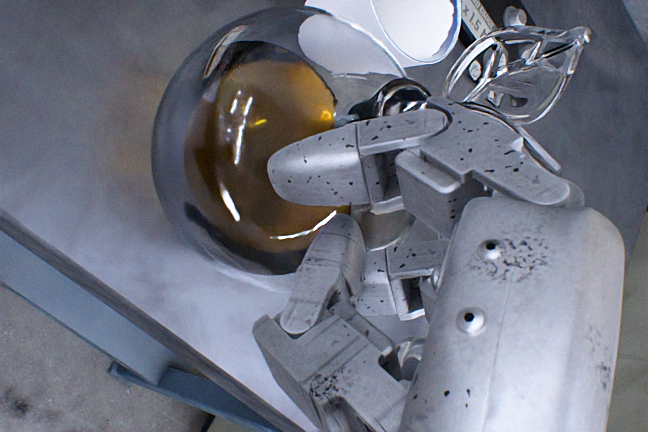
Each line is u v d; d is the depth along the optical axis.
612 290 0.139
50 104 0.321
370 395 0.156
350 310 0.181
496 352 0.128
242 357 0.382
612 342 0.136
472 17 0.520
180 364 1.112
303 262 0.197
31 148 0.314
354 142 0.191
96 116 0.335
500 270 0.138
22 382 1.137
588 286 0.132
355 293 0.199
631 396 0.768
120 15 0.347
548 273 0.134
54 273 0.990
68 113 0.327
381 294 0.227
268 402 0.391
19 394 1.133
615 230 0.151
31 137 0.315
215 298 0.373
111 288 0.335
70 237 0.323
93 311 1.024
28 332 1.148
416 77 0.495
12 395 1.125
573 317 0.127
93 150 0.333
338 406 0.164
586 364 0.125
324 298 0.183
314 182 0.195
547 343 0.126
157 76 0.358
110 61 0.342
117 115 0.342
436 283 0.152
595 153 0.659
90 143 0.333
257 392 0.387
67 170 0.324
